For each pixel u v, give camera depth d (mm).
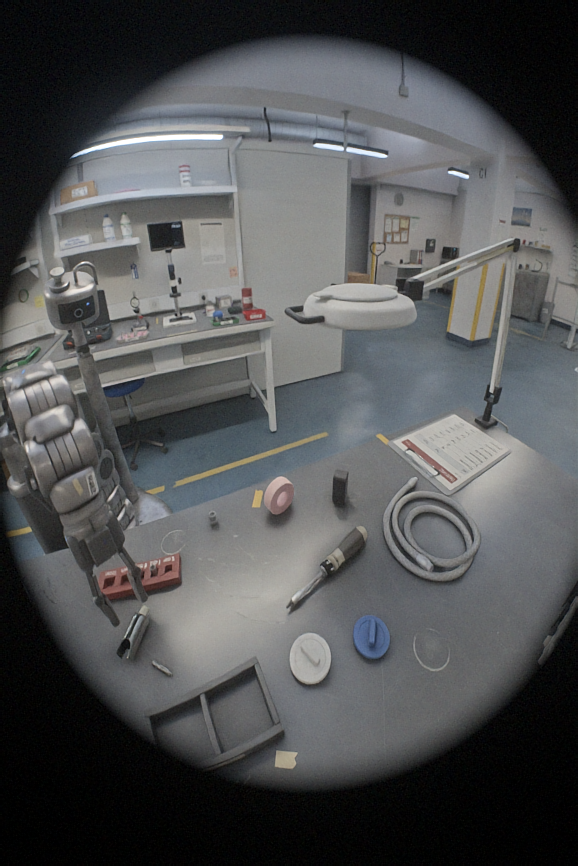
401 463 763
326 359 3343
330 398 2960
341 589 493
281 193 2440
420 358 3852
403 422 2571
